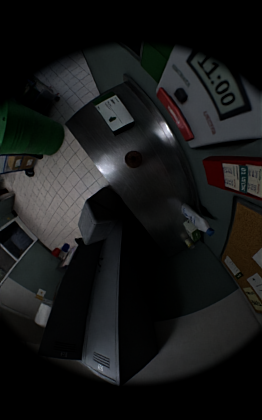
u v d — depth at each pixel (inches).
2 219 30.23
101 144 14.10
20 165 22.43
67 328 6.96
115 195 49.18
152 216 23.66
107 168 16.86
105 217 27.30
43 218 56.22
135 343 7.18
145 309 18.95
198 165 13.26
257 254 4.95
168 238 28.66
